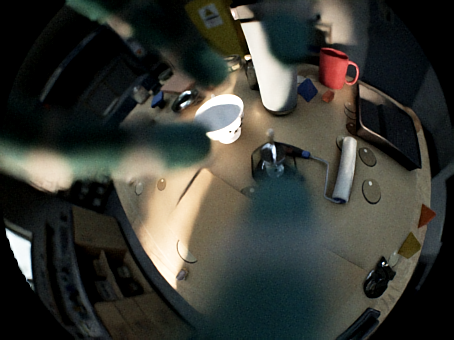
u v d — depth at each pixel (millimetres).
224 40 1285
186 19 1377
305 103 257
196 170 284
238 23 1031
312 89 243
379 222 108
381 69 496
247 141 268
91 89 1100
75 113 1030
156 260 225
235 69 408
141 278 952
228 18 915
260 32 114
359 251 108
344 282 88
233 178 246
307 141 221
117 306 380
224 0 689
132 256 1175
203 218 215
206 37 1330
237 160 258
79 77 823
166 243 235
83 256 626
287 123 252
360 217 132
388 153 131
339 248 129
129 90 1379
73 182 1254
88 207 1594
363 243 111
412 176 81
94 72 1092
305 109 250
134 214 304
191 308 768
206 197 230
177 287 185
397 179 108
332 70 199
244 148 264
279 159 156
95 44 704
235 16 109
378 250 87
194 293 171
